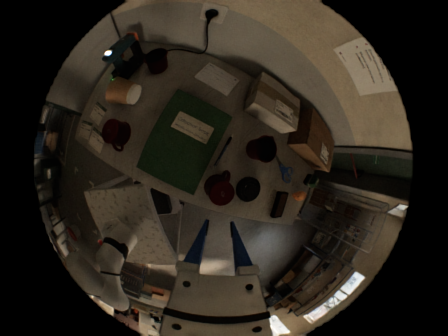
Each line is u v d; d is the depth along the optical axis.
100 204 0.288
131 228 0.342
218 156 0.396
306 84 0.300
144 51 0.252
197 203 0.391
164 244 0.389
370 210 0.917
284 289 1.658
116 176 0.951
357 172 0.744
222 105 0.382
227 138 0.398
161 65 0.261
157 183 0.347
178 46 0.296
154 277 1.128
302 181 0.534
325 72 0.189
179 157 0.346
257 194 0.427
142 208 0.356
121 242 0.248
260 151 0.434
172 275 1.225
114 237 0.237
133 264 0.894
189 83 0.340
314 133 0.373
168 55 0.294
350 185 0.855
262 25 0.143
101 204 0.290
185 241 1.246
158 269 1.151
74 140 0.615
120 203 0.325
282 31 0.137
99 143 0.259
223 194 0.328
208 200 0.400
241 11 0.105
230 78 0.374
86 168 0.766
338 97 0.237
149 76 0.291
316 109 0.391
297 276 1.858
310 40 0.114
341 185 1.040
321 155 0.399
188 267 0.074
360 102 0.157
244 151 0.420
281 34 0.150
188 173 0.358
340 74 0.146
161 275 1.167
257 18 0.120
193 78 0.341
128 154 0.308
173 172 0.345
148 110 0.313
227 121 0.376
